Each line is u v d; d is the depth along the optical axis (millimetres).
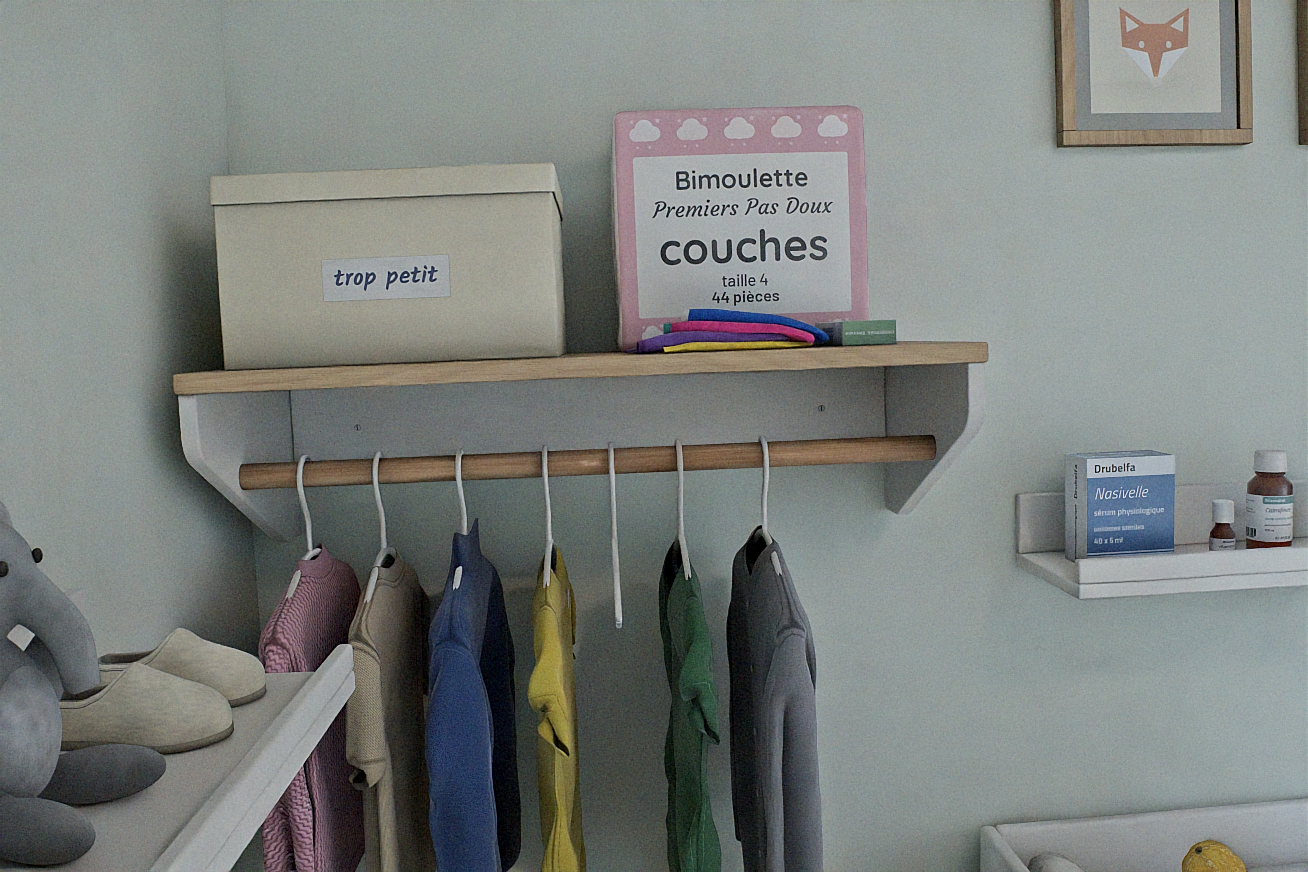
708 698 895
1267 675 1273
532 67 1173
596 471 1019
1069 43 1177
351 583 1129
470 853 899
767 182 1053
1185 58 1191
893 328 948
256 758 568
